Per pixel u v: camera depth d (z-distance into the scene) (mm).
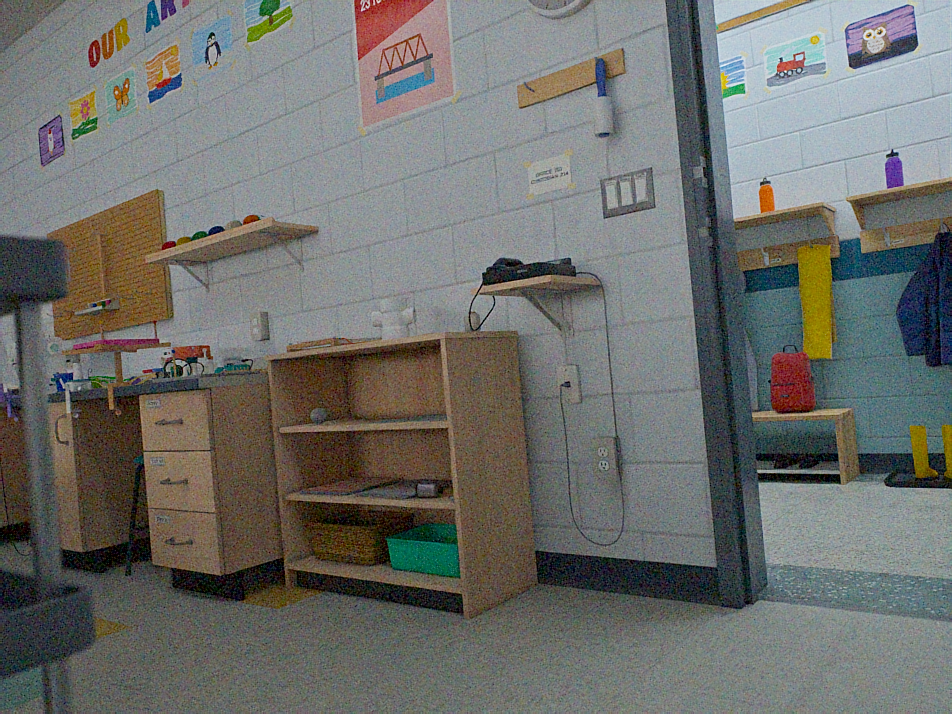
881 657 1614
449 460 2553
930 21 3555
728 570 2001
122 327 3848
